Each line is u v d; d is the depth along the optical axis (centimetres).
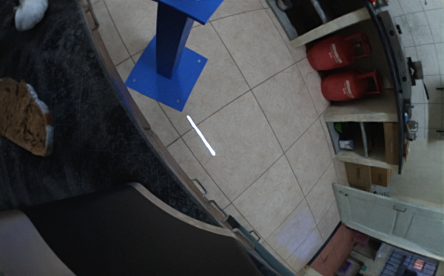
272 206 135.0
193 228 8.4
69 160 11.0
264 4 117.5
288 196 143.4
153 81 84.1
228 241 8.5
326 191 175.9
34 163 8.2
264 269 24.9
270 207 134.0
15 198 5.5
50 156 9.6
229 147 111.9
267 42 121.1
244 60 112.4
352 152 162.0
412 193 144.0
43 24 6.0
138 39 76.8
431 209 68.2
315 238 178.9
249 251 22.9
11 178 5.4
